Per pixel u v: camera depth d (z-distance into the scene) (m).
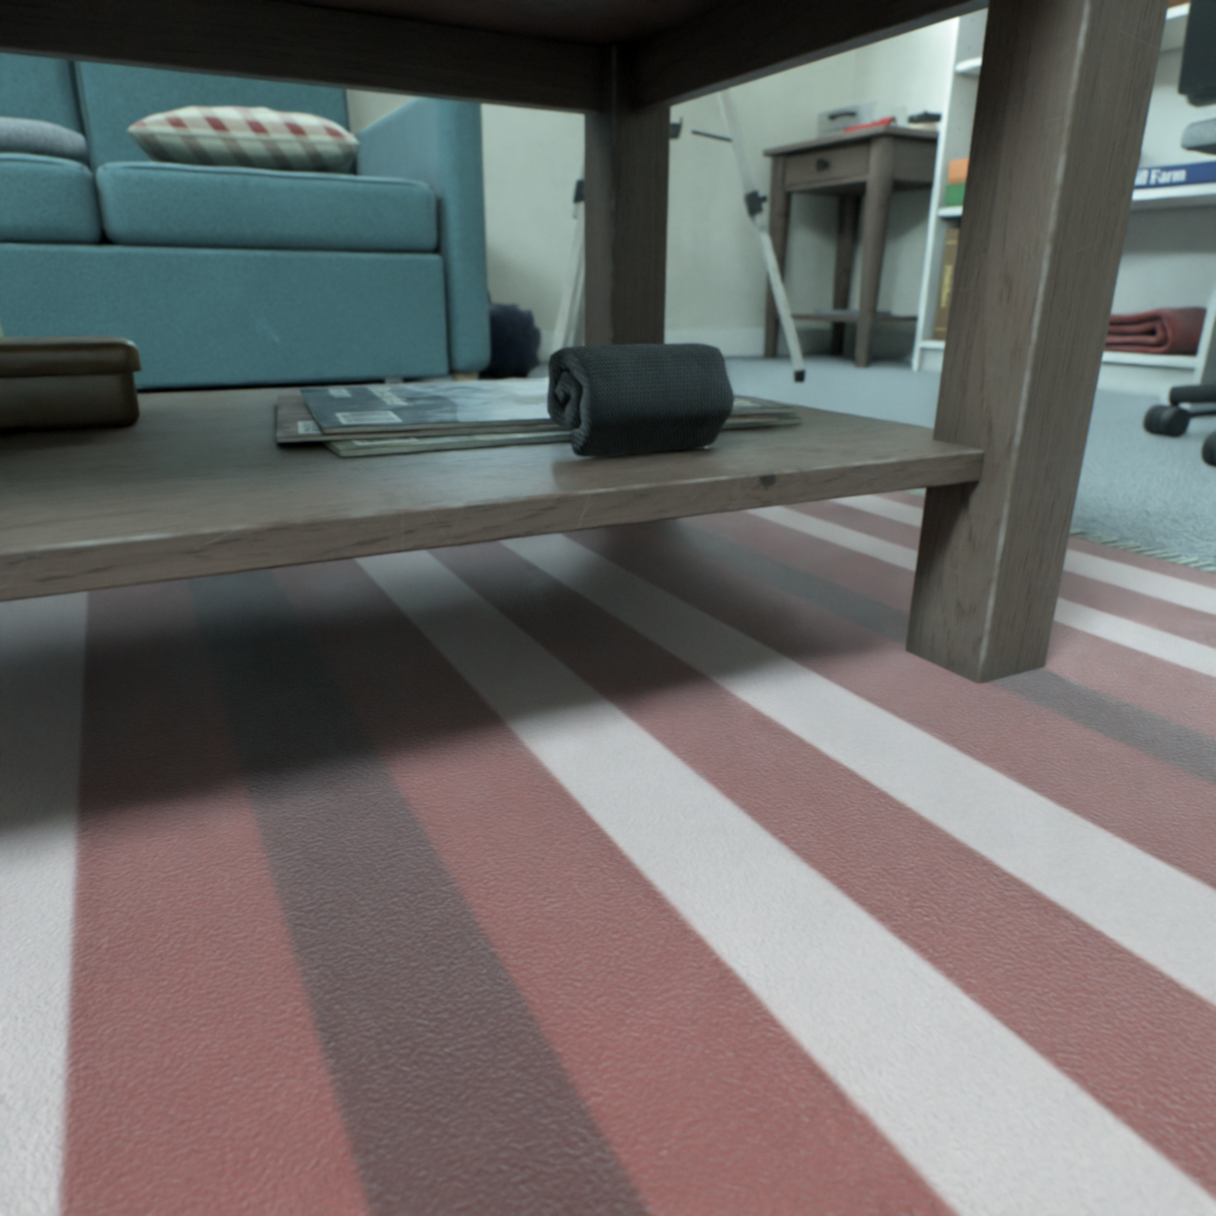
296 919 0.325
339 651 0.565
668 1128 0.246
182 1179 0.230
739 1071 0.264
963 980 0.299
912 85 2.892
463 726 0.470
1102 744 0.457
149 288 1.584
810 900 0.338
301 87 2.155
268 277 1.666
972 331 0.493
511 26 0.723
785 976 0.300
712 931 0.321
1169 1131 0.246
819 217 3.213
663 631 0.603
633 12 0.683
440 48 0.724
